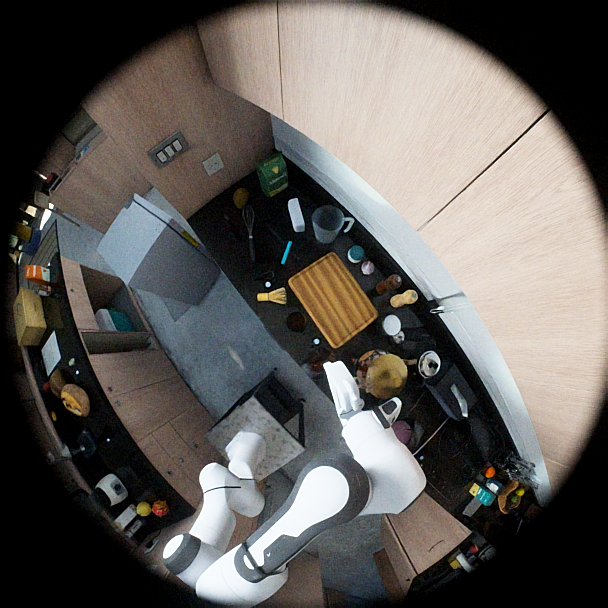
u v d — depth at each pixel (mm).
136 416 817
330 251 827
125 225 844
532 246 150
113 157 1124
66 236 1648
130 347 1264
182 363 1568
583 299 110
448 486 692
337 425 1570
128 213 855
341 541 1356
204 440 1174
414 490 197
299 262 813
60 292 717
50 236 1623
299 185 867
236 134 617
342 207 784
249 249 810
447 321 709
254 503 460
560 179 81
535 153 88
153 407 988
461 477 701
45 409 519
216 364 1589
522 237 156
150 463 665
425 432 740
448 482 696
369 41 111
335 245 832
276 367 1616
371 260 832
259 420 841
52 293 709
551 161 79
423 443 731
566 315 140
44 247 1590
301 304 790
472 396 685
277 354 1631
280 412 1266
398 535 1048
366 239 803
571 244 102
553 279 142
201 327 1624
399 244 662
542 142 75
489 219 184
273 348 1636
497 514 651
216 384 1563
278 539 153
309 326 780
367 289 813
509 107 78
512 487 617
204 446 1125
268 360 1620
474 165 155
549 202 104
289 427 1545
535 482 472
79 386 657
